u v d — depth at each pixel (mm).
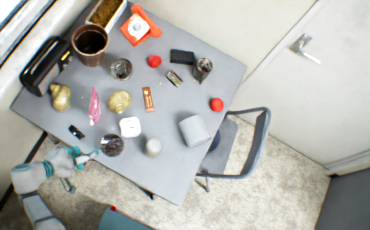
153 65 1506
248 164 1549
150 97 1485
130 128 1413
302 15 1243
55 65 1312
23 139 1698
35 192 946
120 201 2025
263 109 1621
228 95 1592
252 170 1458
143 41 1588
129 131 1408
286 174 2330
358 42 1275
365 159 1934
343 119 1798
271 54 1538
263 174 2291
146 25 1516
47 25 1226
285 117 2100
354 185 2046
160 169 1406
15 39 1173
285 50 1558
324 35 1346
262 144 1495
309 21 1323
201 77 1542
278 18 1323
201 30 1645
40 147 2019
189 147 1432
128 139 1417
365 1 1089
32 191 943
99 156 1366
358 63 1376
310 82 1671
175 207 2088
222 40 1636
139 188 2078
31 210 824
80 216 1940
